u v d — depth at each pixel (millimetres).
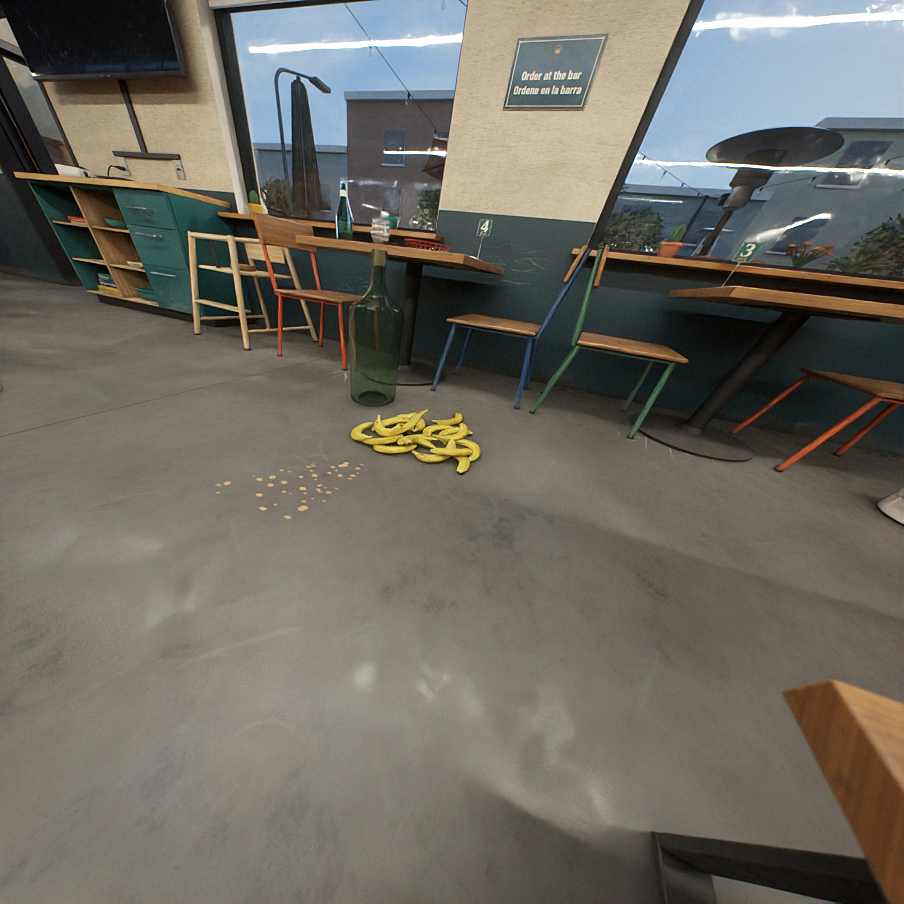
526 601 569
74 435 852
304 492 760
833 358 1415
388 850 305
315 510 710
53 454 771
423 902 282
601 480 984
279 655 443
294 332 2381
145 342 1687
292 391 1325
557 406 1580
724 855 262
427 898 285
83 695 379
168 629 455
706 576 677
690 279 1427
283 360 1704
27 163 2522
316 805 325
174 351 1610
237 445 907
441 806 335
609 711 432
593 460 1099
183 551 573
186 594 504
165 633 450
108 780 323
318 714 391
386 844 309
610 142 1267
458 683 440
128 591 497
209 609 487
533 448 1125
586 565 663
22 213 2655
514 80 1256
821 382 1479
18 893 263
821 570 739
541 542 707
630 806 353
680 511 885
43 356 1331
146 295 2295
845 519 955
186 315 2241
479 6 1181
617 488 953
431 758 368
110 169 2122
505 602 562
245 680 412
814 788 386
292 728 376
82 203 1939
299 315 2285
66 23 1606
